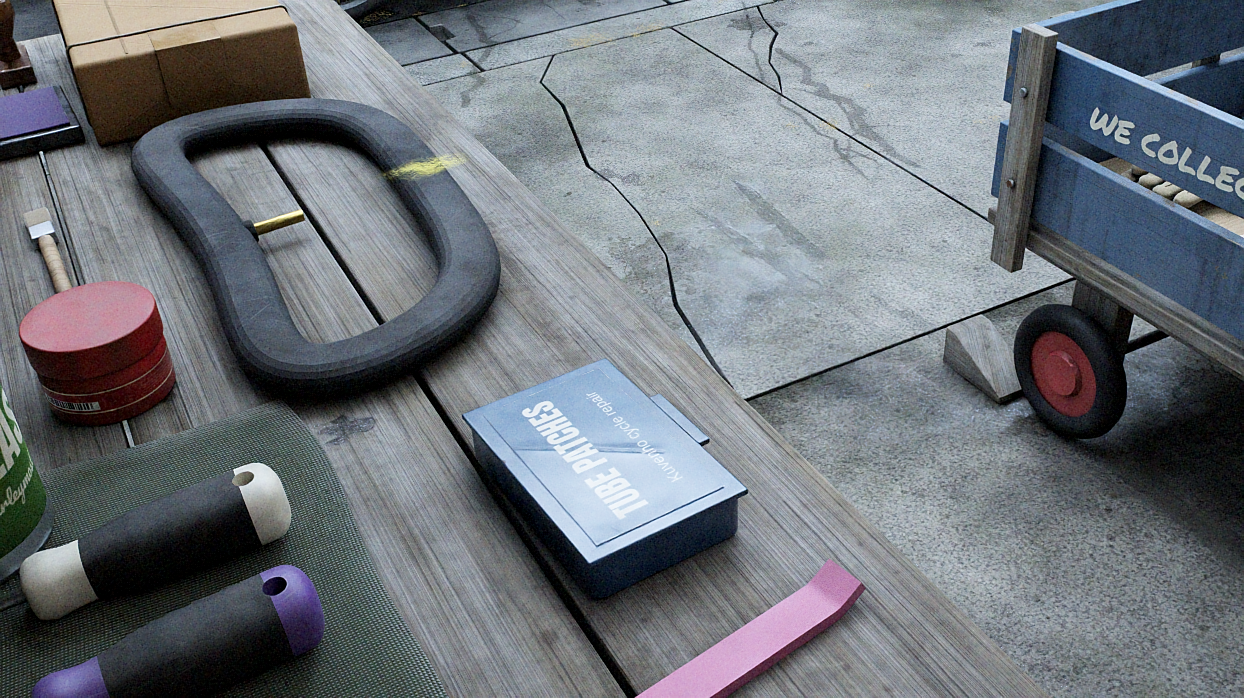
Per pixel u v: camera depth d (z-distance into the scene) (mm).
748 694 448
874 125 2678
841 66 2951
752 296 2142
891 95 2802
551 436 534
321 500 544
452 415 592
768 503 531
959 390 1898
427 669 463
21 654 479
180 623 449
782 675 455
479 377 616
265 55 877
